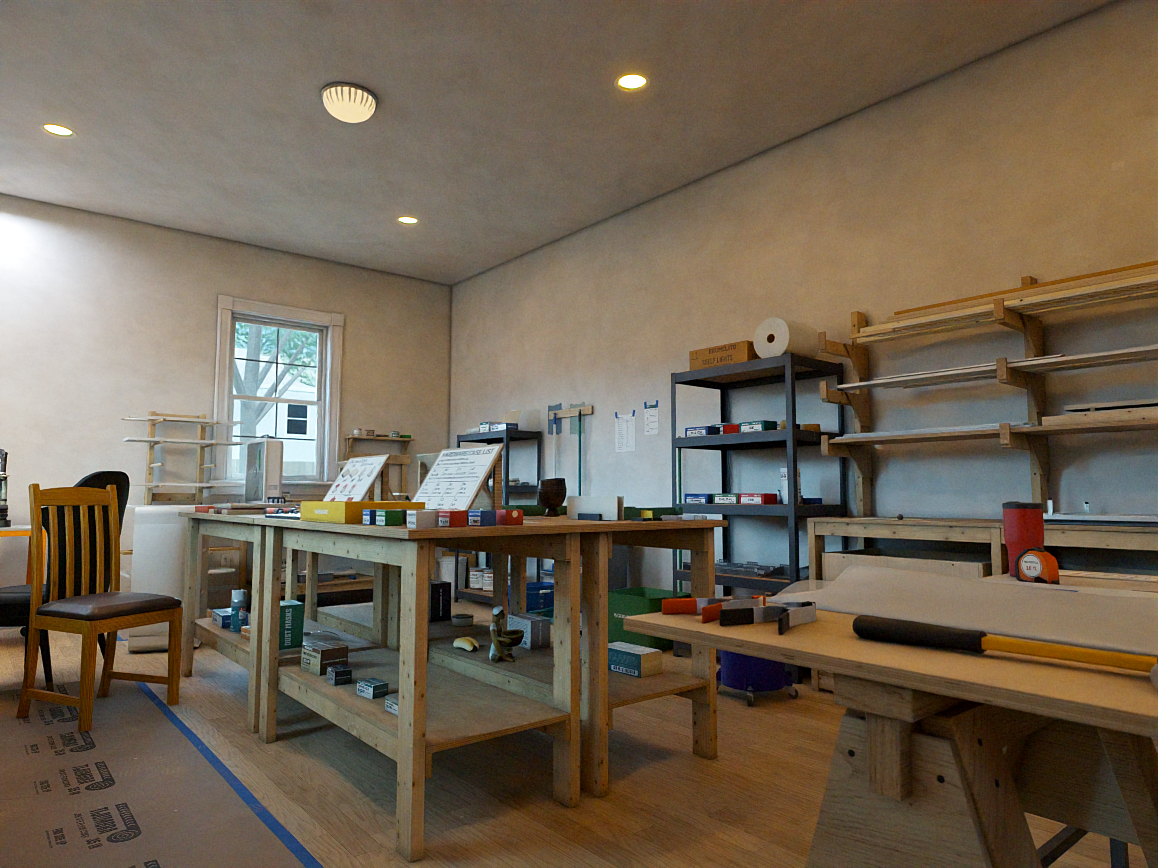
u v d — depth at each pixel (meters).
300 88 4.018
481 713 2.286
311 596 4.339
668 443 5.263
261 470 5.941
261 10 3.372
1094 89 3.350
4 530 4.578
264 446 6.102
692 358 4.554
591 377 5.955
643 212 5.591
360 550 2.365
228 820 2.178
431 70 3.847
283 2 3.317
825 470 4.292
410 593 2.008
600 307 5.916
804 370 4.369
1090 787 1.136
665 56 3.722
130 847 2.011
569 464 6.112
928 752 0.775
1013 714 0.961
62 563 3.548
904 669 0.740
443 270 7.265
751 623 0.998
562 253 6.340
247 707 3.340
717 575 4.202
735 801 2.319
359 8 3.358
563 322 6.277
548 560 6.259
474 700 2.431
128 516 5.802
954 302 3.591
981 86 3.733
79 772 2.554
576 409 6.050
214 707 3.339
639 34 3.544
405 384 7.383
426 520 2.045
